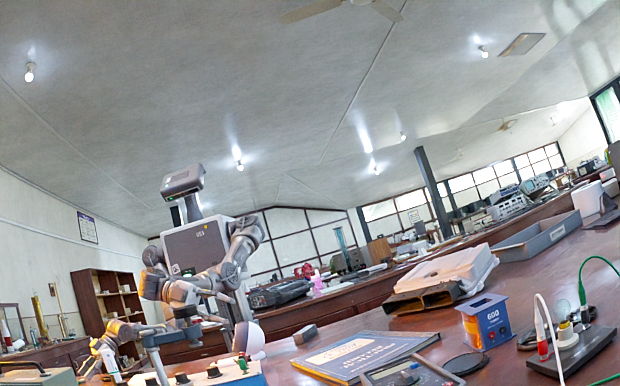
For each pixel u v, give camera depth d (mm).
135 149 4287
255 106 4309
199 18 2504
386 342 670
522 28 4000
